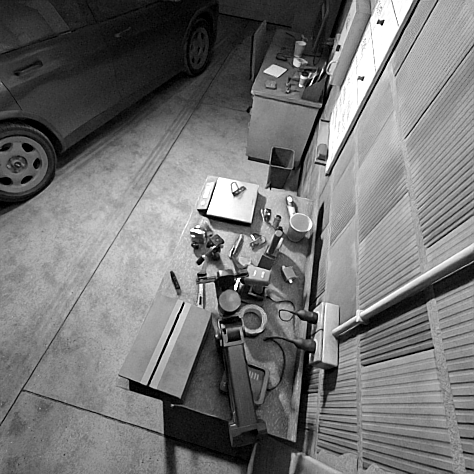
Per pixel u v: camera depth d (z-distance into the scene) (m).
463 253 0.361
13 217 2.203
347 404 0.609
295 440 0.786
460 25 0.549
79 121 2.390
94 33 2.166
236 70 3.893
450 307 0.388
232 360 0.707
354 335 0.662
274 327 1.024
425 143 0.566
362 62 1.238
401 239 0.561
